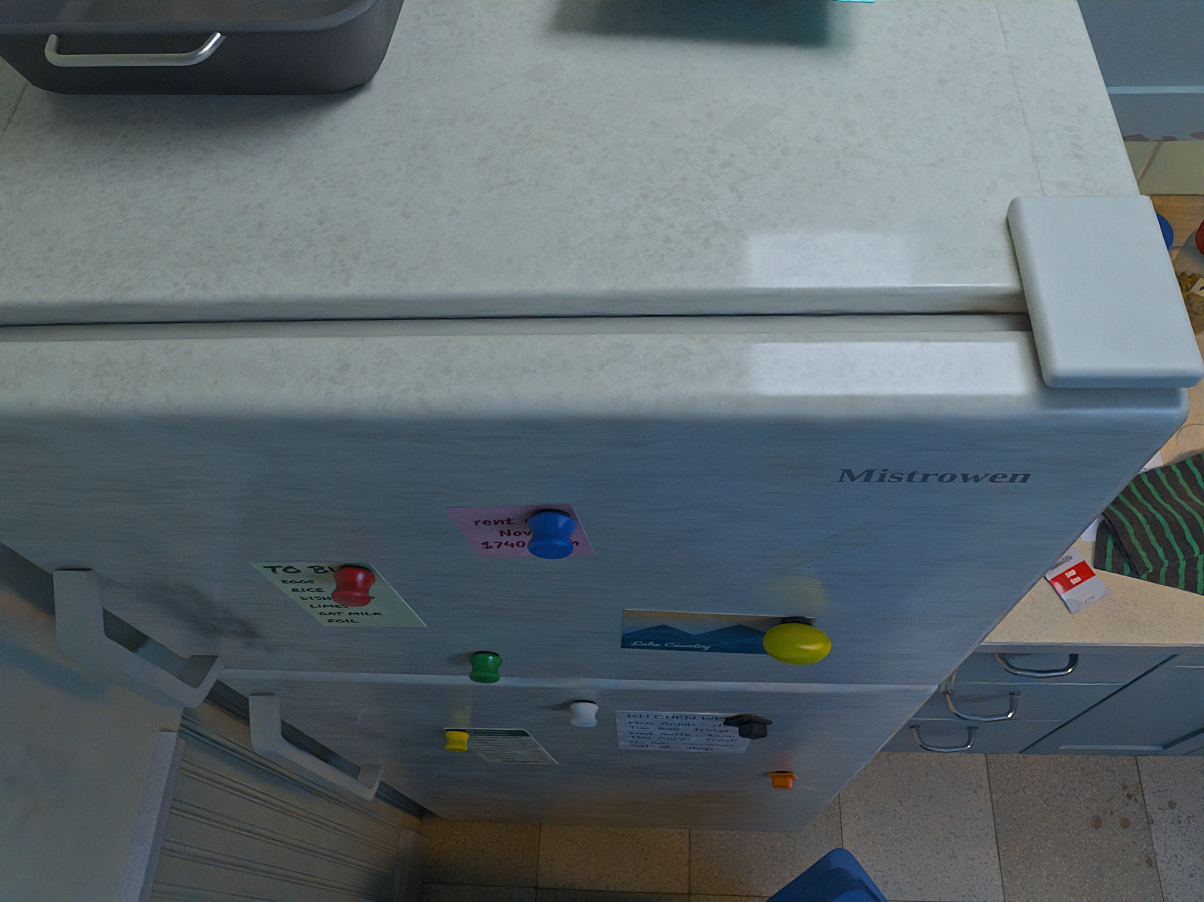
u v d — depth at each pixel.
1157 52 0.761
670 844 1.887
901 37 0.547
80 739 0.827
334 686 0.927
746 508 0.526
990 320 0.467
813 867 1.207
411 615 0.716
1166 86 0.790
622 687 0.884
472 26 0.580
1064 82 0.520
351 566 0.625
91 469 0.519
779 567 0.601
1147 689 1.382
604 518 0.546
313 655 0.831
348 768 1.511
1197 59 0.764
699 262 0.477
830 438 0.453
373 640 0.782
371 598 0.685
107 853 0.865
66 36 0.508
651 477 0.498
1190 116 0.807
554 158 0.520
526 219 0.500
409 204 0.512
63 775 0.803
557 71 0.554
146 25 0.503
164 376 0.474
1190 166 1.265
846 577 0.611
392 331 0.491
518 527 0.560
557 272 0.481
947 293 0.460
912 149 0.504
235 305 0.493
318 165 0.532
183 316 0.503
